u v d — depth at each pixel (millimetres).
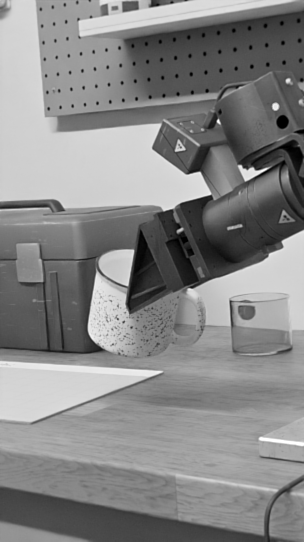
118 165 1673
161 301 1039
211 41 1508
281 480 828
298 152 935
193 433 984
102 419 1061
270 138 923
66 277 1416
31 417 1076
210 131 990
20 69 1774
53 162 1755
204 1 1390
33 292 1455
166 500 874
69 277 1413
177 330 1558
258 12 1393
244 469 863
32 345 1473
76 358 1396
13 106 1794
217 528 847
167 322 1059
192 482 855
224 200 965
